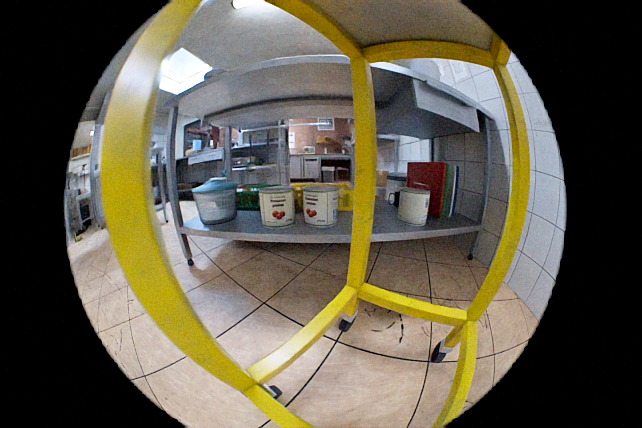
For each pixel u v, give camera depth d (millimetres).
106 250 416
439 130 612
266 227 638
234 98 589
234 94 547
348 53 197
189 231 598
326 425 86
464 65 359
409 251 834
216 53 1171
